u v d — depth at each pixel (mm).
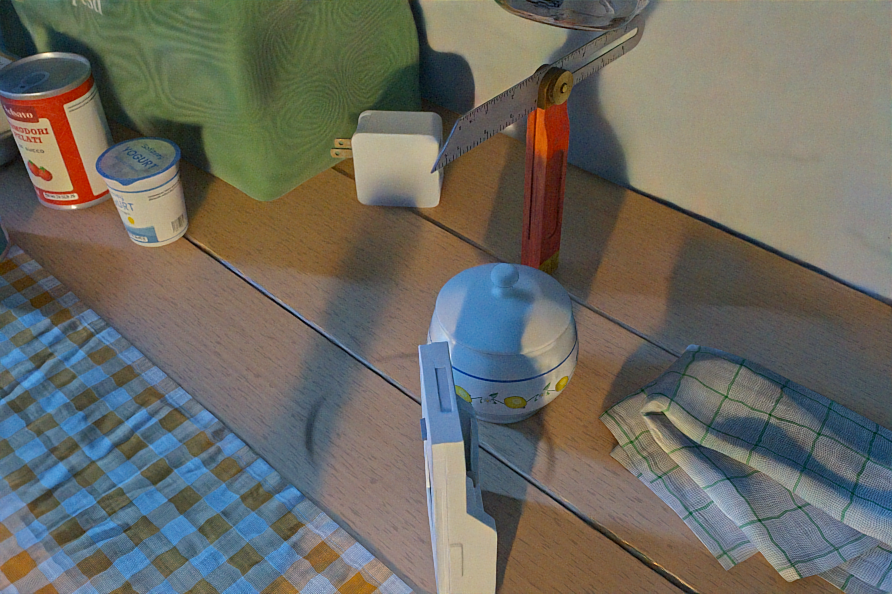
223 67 653
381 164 709
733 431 520
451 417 386
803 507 488
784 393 538
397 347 607
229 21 635
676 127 693
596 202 734
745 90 635
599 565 474
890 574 458
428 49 850
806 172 636
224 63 651
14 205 751
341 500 511
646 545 483
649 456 522
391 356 600
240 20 639
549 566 475
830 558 467
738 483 494
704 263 669
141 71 707
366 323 626
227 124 695
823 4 565
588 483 516
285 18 684
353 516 502
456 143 516
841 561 465
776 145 641
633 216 717
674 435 517
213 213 735
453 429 381
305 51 723
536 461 529
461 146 521
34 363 602
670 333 611
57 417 564
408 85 814
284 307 646
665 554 478
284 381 585
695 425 519
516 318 506
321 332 623
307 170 756
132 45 691
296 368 594
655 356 594
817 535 476
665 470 515
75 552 487
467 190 752
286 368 594
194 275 672
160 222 685
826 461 501
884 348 595
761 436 517
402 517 501
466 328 507
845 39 567
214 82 665
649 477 514
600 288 649
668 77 675
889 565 462
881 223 614
